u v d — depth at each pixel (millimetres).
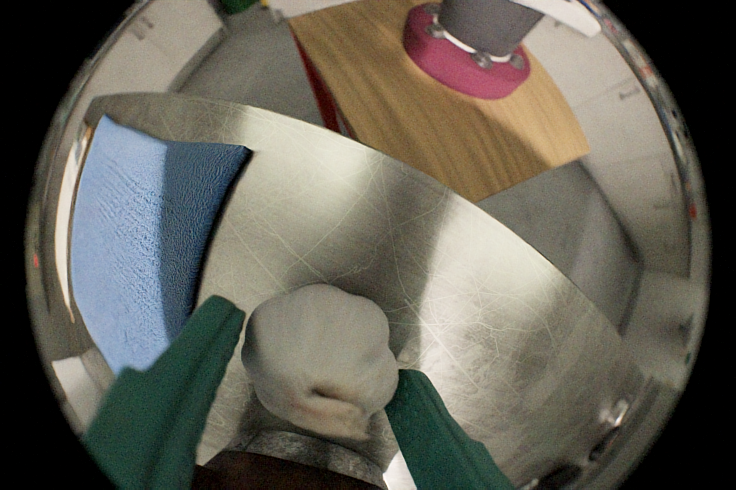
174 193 73
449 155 199
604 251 993
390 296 83
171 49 463
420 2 173
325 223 80
